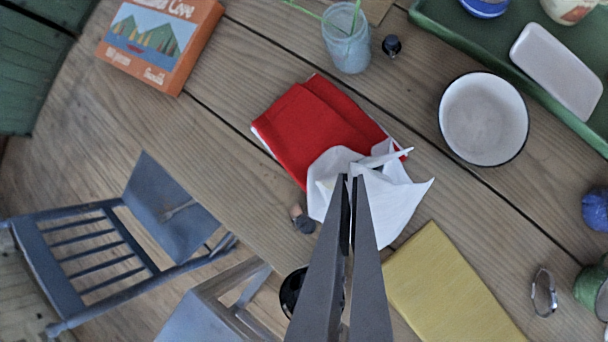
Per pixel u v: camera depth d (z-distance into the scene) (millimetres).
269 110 553
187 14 577
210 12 567
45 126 1832
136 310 1528
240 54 589
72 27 1688
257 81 576
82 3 1628
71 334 1680
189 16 576
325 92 534
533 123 445
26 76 1582
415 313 479
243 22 592
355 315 80
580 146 418
